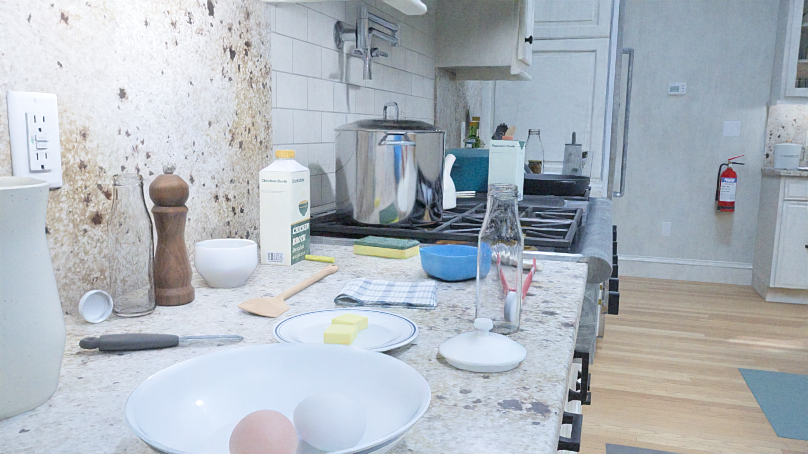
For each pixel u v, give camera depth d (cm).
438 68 258.1
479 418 57.0
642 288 505.4
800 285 458.0
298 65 146.7
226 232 121.2
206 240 105.5
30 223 55.8
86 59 86.8
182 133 107.0
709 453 246.9
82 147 87.1
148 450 50.5
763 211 498.1
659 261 539.5
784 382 316.6
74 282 87.2
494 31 248.5
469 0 249.6
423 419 56.6
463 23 251.4
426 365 69.6
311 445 49.5
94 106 88.6
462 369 68.6
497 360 67.3
